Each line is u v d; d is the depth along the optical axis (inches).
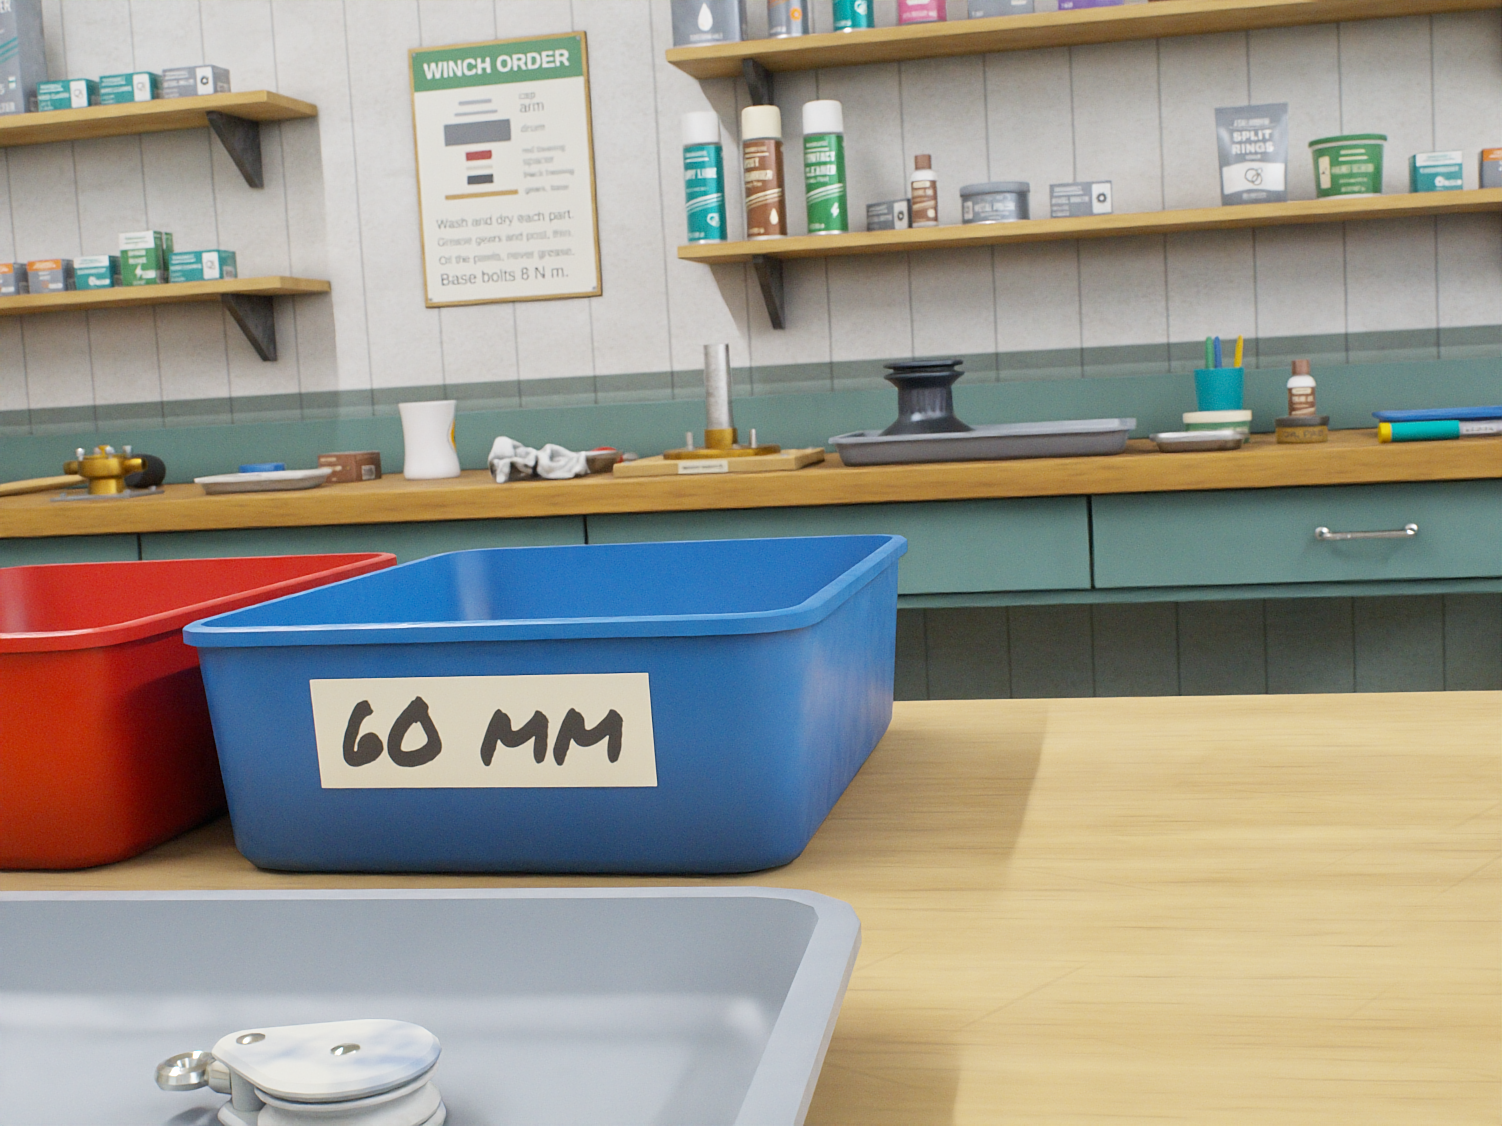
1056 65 111.97
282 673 24.43
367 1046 15.73
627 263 119.11
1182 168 111.04
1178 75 110.50
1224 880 22.39
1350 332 109.99
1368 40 107.96
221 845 27.08
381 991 18.52
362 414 124.21
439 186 120.98
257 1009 18.62
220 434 125.56
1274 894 21.69
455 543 101.53
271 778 24.76
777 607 33.61
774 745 23.37
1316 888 21.83
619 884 23.77
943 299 114.99
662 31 116.96
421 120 120.75
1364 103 108.40
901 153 114.56
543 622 23.38
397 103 121.28
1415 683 111.39
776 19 108.47
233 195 124.50
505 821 24.14
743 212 117.11
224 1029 18.46
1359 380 109.24
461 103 120.03
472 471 119.93
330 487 108.28
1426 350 109.16
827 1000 14.86
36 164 127.43
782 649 23.19
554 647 23.54
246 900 18.88
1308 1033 17.19
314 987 18.65
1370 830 24.31
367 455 114.87
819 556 33.40
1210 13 103.21
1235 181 103.88
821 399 116.35
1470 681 110.68
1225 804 26.19
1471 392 107.95
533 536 100.51
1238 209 103.29
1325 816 25.18
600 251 119.41
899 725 33.46
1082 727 32.33
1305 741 30.10
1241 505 92.25
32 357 129.12
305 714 24.47
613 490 97.80
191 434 126.03
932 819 26.29
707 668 23.16
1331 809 25.55
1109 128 111.70
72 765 25.46
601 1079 16.64
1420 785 26.63
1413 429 91.49
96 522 104.64
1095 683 115.57
